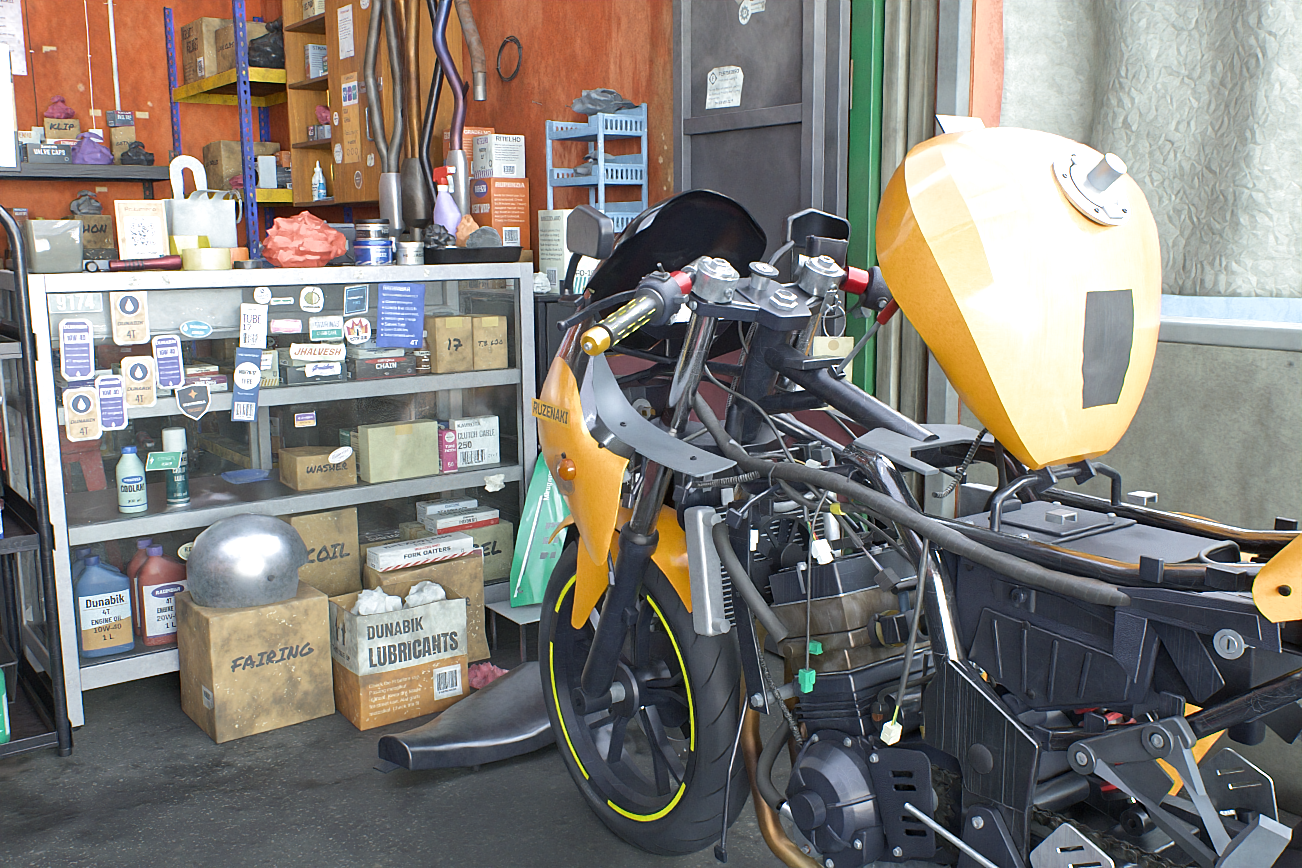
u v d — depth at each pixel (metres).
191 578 2.638
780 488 1.587
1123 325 1.316
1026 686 1.311
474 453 3.293
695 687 1.900
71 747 2.556
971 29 2.645
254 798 2.352
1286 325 2.241
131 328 2.642
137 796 2.364
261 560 2.633
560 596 2.222
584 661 2.287
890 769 1.478
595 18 3.756
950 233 1.248
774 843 1.784
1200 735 1.142
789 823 2.239
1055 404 1.286
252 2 5.960
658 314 1.584
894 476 1.423
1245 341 2.234
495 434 3.322
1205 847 1.097
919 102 2.739
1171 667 1.200
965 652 1.374
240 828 2.234
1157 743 1.153
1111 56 2.440
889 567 1.489
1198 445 2.332
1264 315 4.161
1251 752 2.312
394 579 2.942
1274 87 2.132
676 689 2.037
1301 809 2.246
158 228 2.806
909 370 2.846
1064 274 1.265
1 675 2.521
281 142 5.951
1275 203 2.171
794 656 1.608
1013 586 1.316
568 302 1.829
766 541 1.781
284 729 2.679
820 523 1.851
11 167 2.327
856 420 1.608
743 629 1.656
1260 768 2.301
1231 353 2.261
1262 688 1.093
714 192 1.864
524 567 3.156
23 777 2.450
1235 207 2.216
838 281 1.783
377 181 4.388
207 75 5.470
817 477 1.497
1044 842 1.258
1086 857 1.217
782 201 2.946
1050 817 1.321
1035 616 1.301
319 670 2.728
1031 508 1.444
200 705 2.670
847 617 1.555
